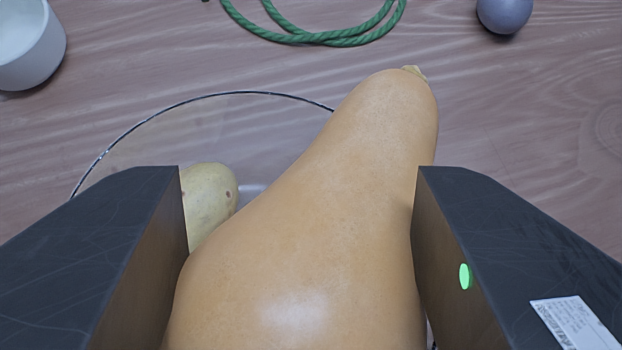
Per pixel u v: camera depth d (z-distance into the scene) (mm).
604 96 491
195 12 495
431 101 141
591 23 526
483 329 67
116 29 482
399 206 117
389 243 108
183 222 110
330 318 90
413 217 111
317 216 106
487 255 76
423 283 102
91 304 64
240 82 468
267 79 471
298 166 123
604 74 501
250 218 109
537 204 442
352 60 484
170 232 99
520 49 504
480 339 68
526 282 70
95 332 60
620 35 523
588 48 512
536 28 516
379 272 101
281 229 102
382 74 142
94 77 461
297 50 485
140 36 481
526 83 489
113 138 439
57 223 83
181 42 480
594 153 465
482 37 506
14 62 396
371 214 110
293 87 469
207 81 466
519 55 501
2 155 427
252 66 475
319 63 481
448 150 456
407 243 113
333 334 89
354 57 486
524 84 488
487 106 476
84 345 57
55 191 418
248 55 479
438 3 518
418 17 509
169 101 456
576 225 437
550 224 85
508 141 463
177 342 94
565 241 80
